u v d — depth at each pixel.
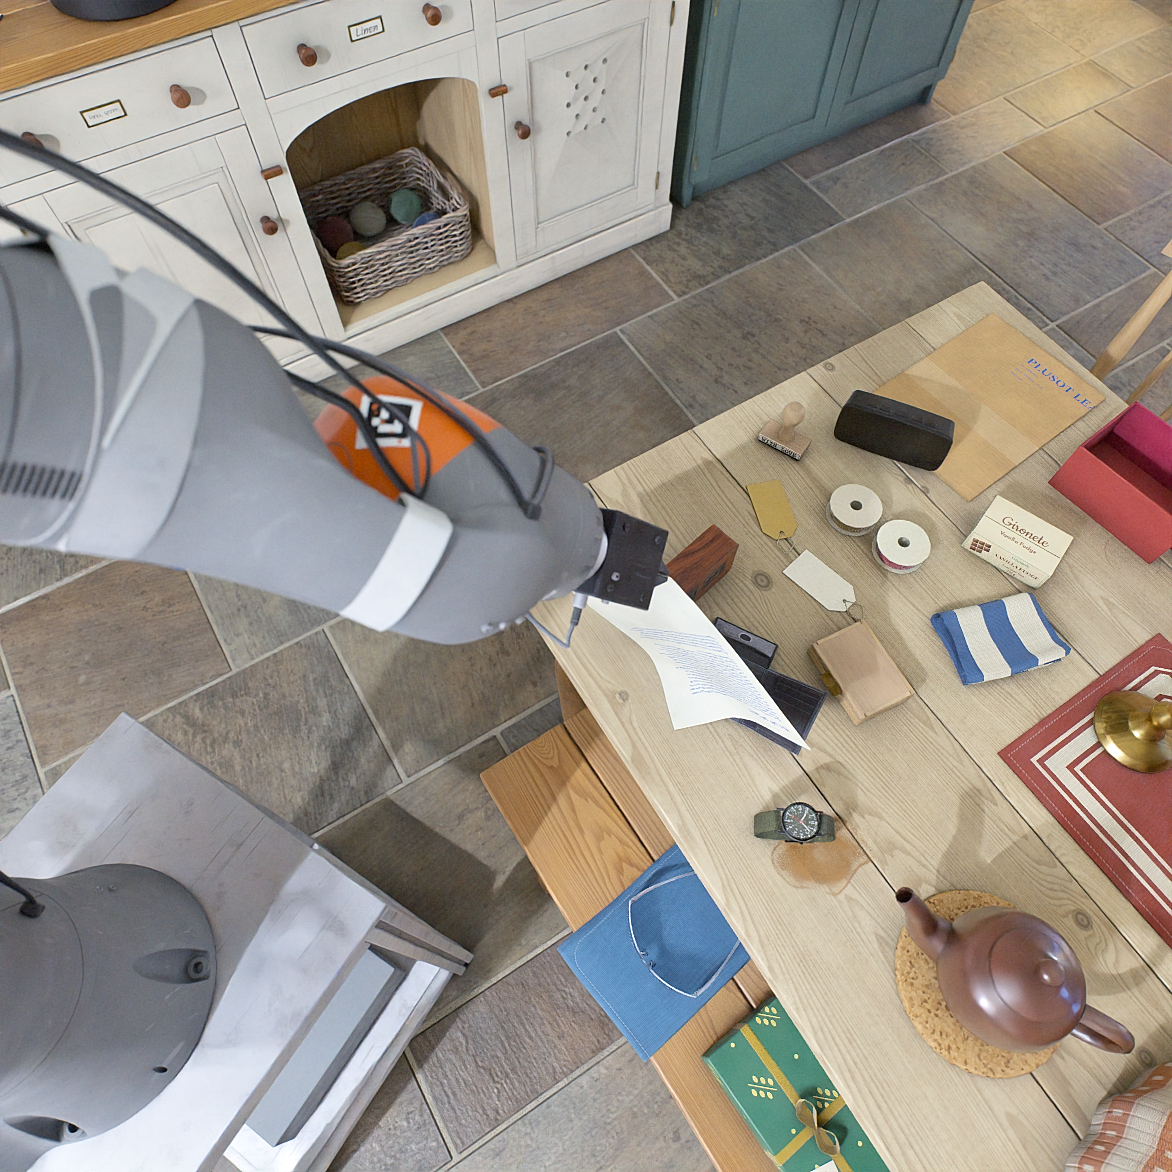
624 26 1.873
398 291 2.184
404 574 0.434
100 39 1.348
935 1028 0.810
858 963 0.845
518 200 2.086
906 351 1.232
